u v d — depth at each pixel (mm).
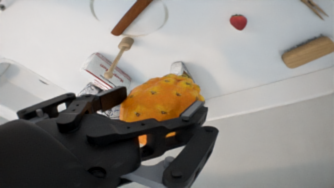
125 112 184
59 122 110
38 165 62
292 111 318
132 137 111
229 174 309
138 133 111
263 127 335
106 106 185
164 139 124
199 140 110
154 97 177
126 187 412
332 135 243
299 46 265
